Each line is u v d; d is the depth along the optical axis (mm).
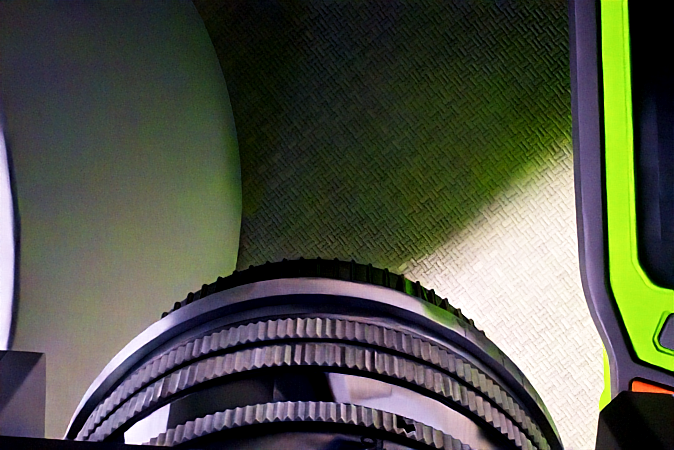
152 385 144
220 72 328
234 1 331
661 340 283
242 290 154
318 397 134
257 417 130
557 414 323
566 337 322
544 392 323
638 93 283
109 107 268
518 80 320
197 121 308
